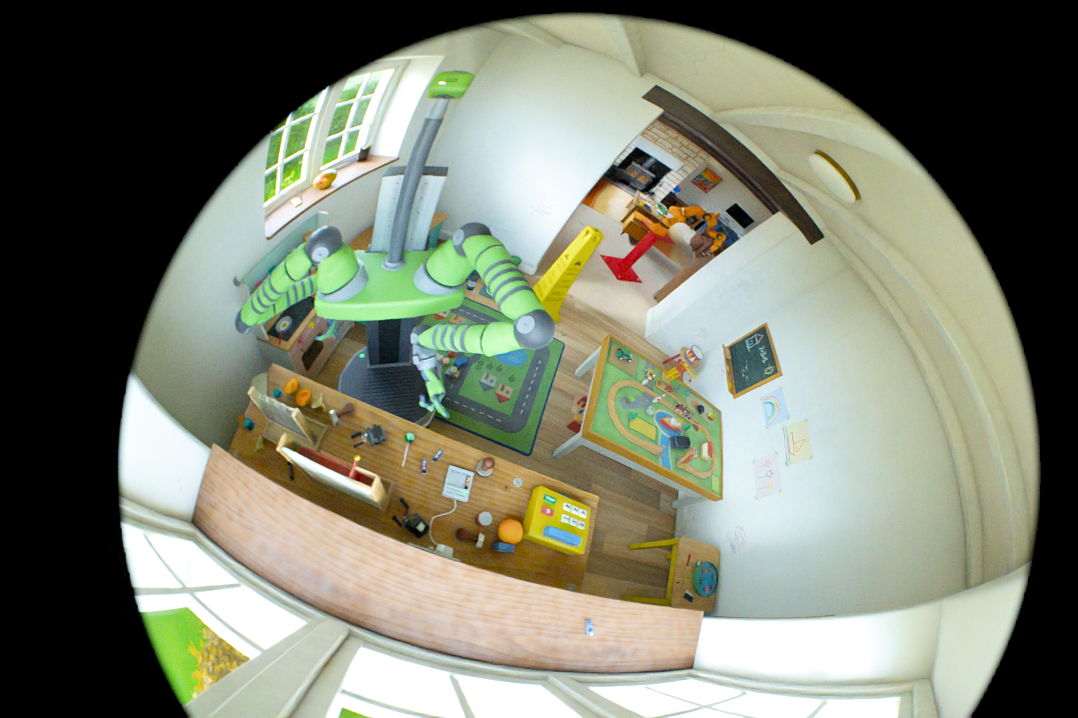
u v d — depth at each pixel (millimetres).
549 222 1886
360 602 521
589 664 754
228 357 597
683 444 1973
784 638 692
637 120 907
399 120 543
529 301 650
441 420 1751
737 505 2014
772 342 2070
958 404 401
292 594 427
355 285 610
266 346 836
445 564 651
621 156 3889
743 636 826
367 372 1321
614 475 2301
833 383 1496
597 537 2097
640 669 826
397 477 880
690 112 728
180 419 337
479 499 1007
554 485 1161
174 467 174
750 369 2255
